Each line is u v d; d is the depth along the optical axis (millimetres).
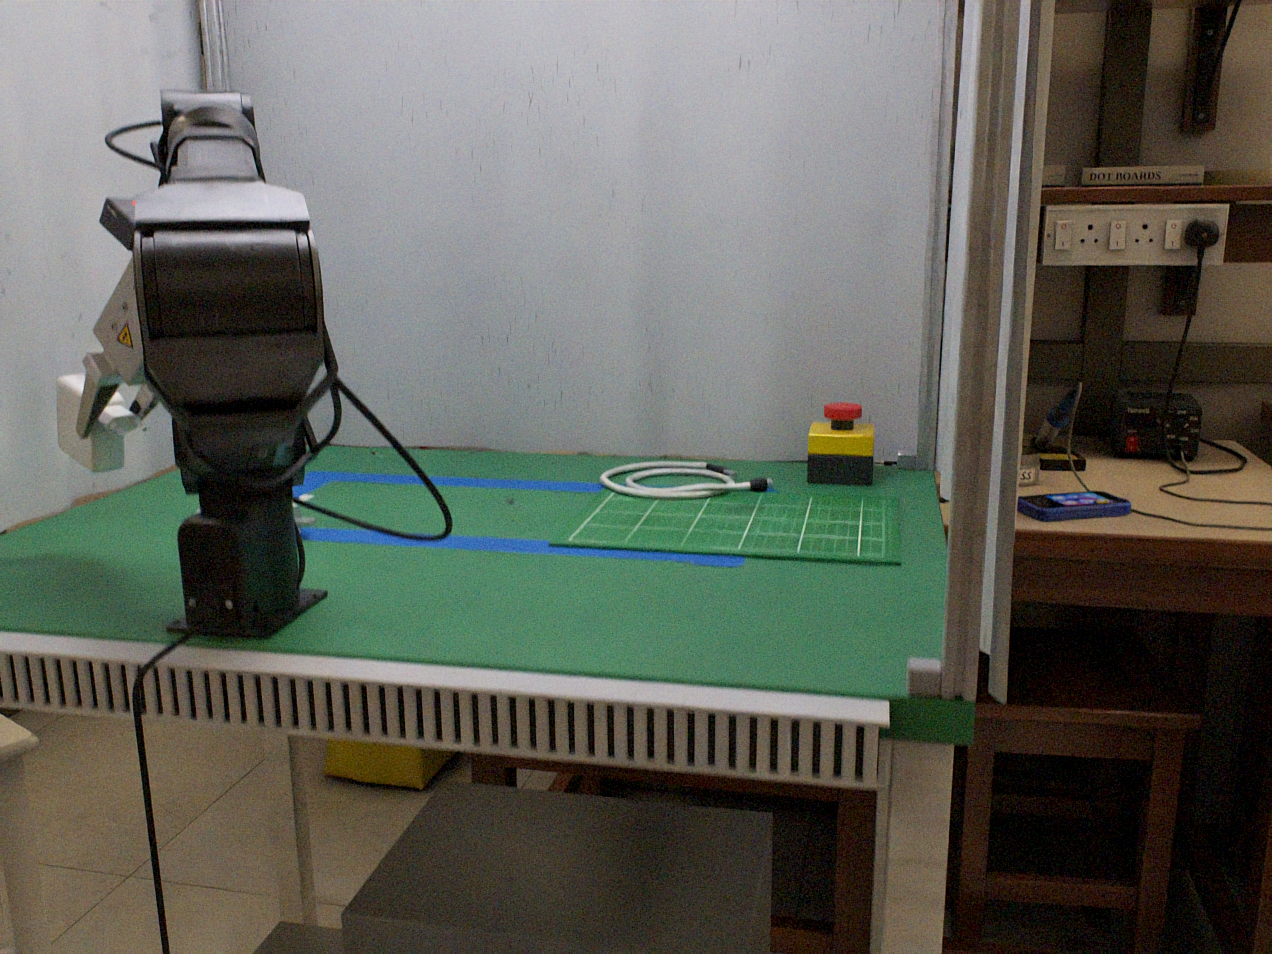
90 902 2001
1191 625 1958
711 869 1175
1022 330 621
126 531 1056
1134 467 1754
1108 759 1854
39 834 2222
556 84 1281
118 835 2215
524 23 1266
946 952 1622
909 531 1027
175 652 772
